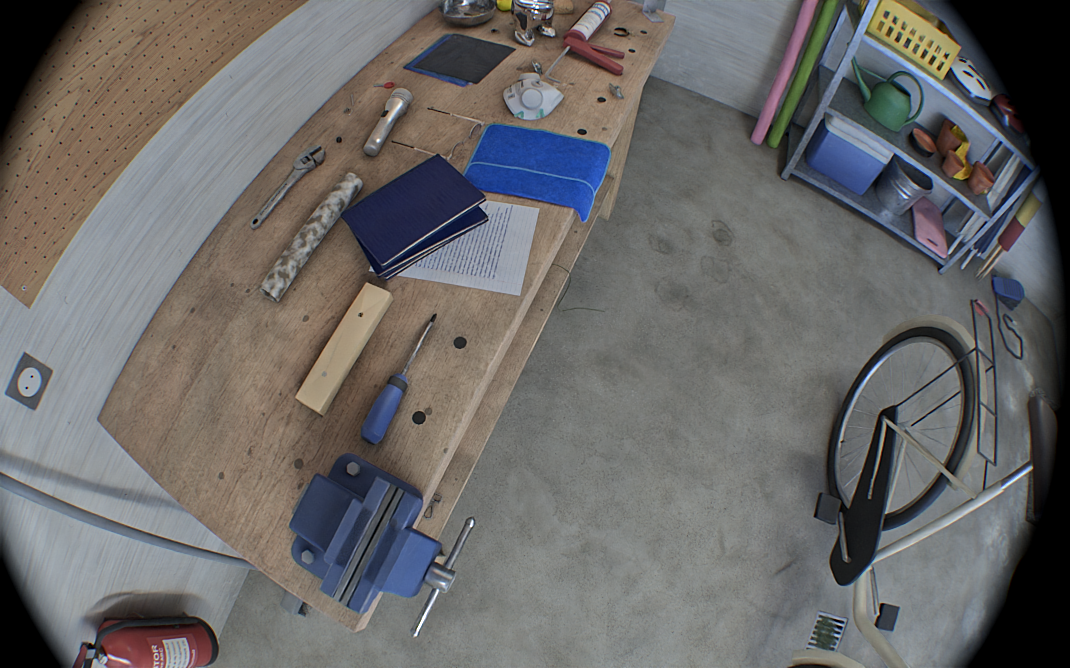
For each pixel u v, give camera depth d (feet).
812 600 4.258
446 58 3.216
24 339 1.461
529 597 4.425
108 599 2.331
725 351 5.505
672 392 5.302
